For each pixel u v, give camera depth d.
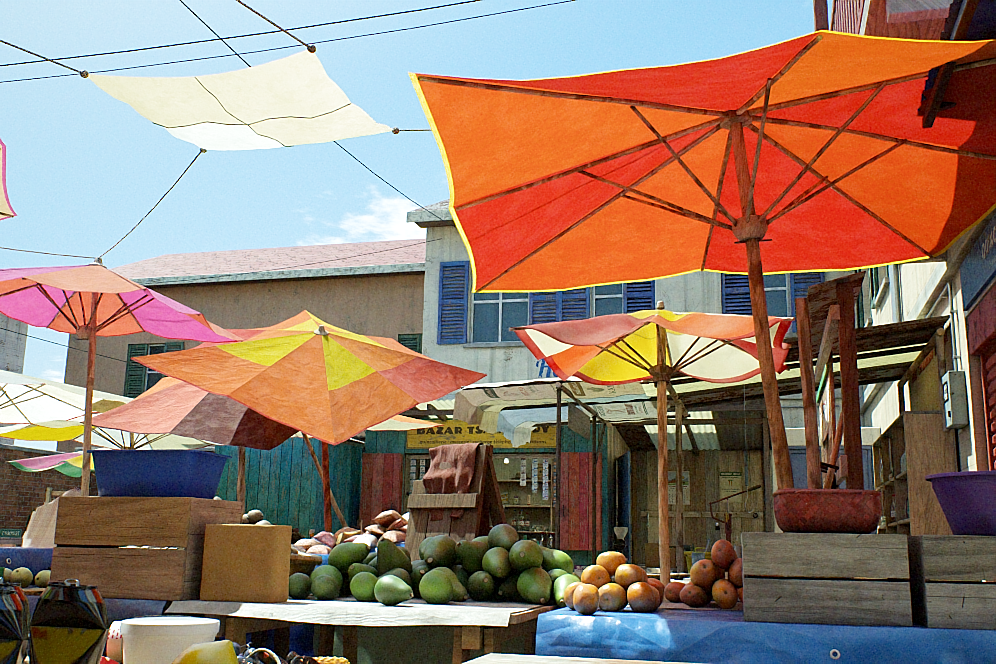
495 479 4.432
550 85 2.782
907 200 3.955
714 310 13.724
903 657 2.143
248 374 7.319
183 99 3.769
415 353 8.468
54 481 16.405
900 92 3.221
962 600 2.188
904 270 8.811
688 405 9.129
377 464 12.047
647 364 5.134
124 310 6.303
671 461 13.404
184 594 2.654
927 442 6.625
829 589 2.265
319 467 9.764
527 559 2.841
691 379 7.834
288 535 2.728
